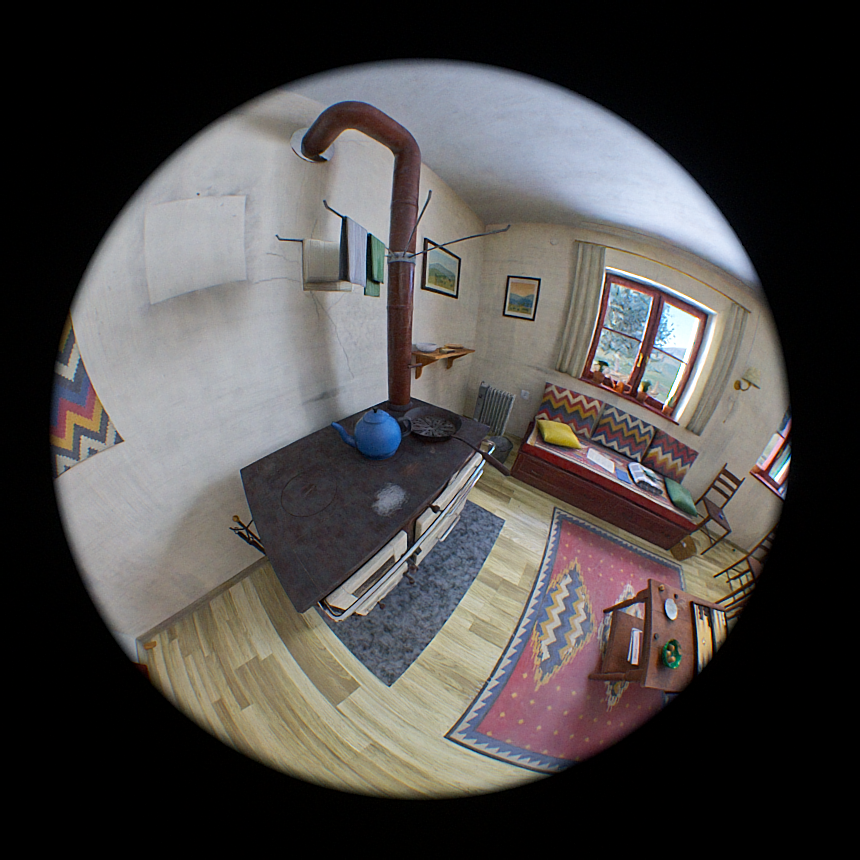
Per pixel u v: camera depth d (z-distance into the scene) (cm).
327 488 51.4
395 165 32.1
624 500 94.0
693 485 72.6
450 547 108.2
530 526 119.1
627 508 94.6
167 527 32.4
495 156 36.5
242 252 31.9
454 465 63.4
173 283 18.6
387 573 36.1
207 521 50.2
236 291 38.0
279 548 33.2
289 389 72.2
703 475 62.5
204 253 21.8
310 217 41.1
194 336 32.6
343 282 50.3
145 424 24.2
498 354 190.3
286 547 33.9
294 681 30.2
